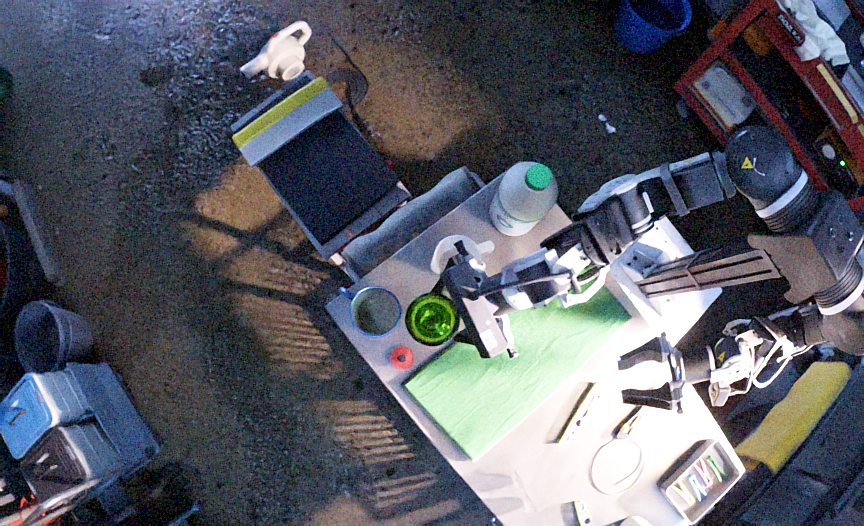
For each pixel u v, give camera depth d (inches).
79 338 64.57
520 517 34.23
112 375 63.54
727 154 24.17
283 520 65.75
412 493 66.39
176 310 69.48
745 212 71.17
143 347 68.79
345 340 69.01
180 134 72.81
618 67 74.01
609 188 28.53
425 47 74.30
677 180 26.25
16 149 73.16
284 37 67.93
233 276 70.11
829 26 38.39
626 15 67.33
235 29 75.12
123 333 69.04
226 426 67.47
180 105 73.48
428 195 39.62
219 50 74.61
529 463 34.76
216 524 65.48
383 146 72.28
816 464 65.71
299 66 69.92
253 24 75.21
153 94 73.80
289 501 66.13
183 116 73.24
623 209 27.06
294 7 75.48
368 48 74.32
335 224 51.85
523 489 34.51
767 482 54.54
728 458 33.71
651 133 72.61
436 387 35.24
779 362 56.64
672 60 74.32
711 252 36.43
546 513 34.25
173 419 67.48
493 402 35.09
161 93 73.82
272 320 69.33
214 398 67.96
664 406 28.27
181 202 71.48
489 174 71.75
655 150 72.29
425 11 75.21
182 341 68.94
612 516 34.13
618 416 35.12
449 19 74.95
